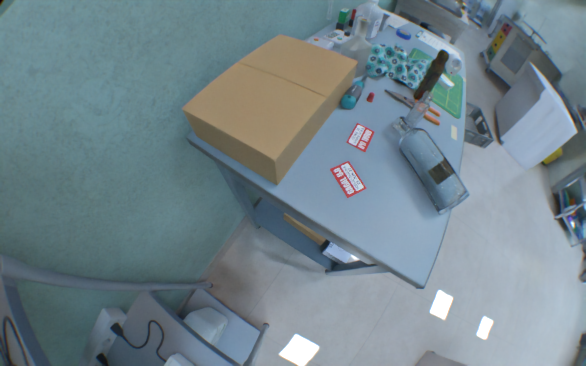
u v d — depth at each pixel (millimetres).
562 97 947
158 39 228
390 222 348
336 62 384
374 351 888
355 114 438
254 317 956
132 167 326
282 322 952
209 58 346
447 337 888
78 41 117
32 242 147
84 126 197
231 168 380
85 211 255
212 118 315
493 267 1053
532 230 1161
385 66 463
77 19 95
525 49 1297
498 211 1226
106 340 363
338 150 399
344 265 725
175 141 400
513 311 892
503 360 722
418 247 331
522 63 1490
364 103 454
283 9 411
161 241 523
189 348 423
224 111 321
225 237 971
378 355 877
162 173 412
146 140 328
